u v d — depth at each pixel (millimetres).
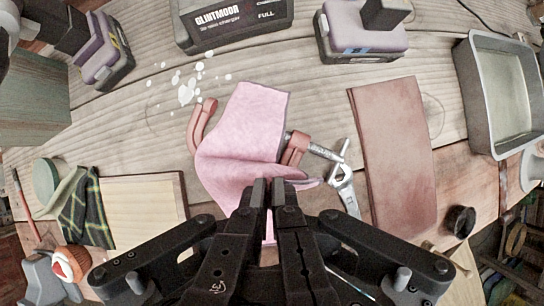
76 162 267
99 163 266
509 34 251
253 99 248
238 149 242
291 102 261
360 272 67
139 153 265
